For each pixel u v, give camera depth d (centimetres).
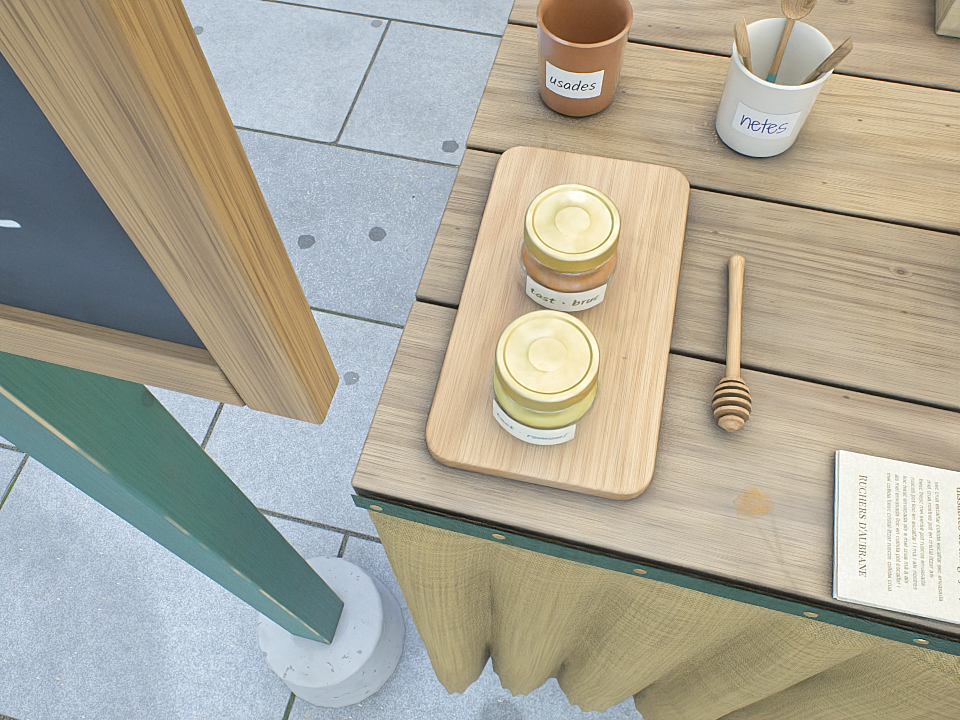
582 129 66.9
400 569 61.3
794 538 50.8
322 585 101.3
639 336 55.9
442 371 55.2
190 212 16.0
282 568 85.0
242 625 129.0
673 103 67.9
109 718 123.3
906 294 58.7
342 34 190.7
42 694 125.2
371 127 176.9
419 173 170.6
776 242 61.1
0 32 12.7
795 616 52.1
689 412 54.9
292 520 136.9
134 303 22.1
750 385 55.7
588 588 56.8
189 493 60.6
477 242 60.1
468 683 101.4
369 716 122.3
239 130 177.7
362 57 187.0
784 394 55.3
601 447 52.2
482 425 53.2
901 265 59.8
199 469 61.4
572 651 83.2
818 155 64.8
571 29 66.9
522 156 63.6
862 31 71.1
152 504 55.6
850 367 56.1
